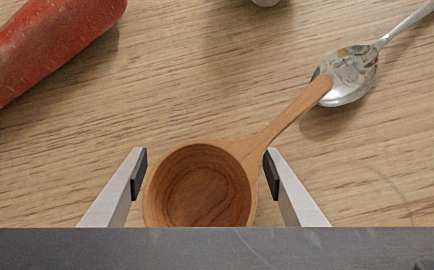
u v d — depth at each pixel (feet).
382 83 0.660
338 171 0.614
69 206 0.646
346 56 0.665
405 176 0.599
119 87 0.719
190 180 0.610
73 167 0.671
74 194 0.653
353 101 0.654
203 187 0.610
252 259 0.239
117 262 0.235
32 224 0.642
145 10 0.778
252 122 0.662
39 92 0.736
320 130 0.642
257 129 0.656
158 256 0.241
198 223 0.591
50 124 0.708
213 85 0.697
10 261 0.234
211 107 0.682
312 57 0.694
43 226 0.639
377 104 0.647
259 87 0.685
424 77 0.655
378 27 0.700
